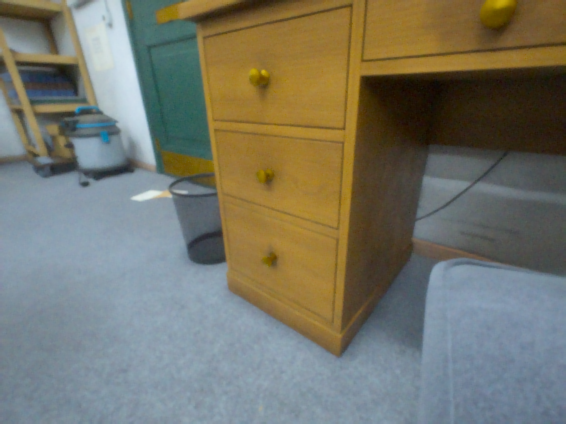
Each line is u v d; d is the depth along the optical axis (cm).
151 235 125.0
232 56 56.5
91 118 196.6
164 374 62.8
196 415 54.7
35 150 250.5
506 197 84.1
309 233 59.2
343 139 47.0
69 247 116.3
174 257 107.8
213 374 62.6
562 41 28.2
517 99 68.4
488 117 73.1
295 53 47.4
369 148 51.2
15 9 230.4
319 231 57.2
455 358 15.0
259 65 53.0
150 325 76.2
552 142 67.0
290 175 57.2
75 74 265.5
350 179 48.7
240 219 73.3
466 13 32.1
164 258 107.2
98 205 160.3
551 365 13.0
